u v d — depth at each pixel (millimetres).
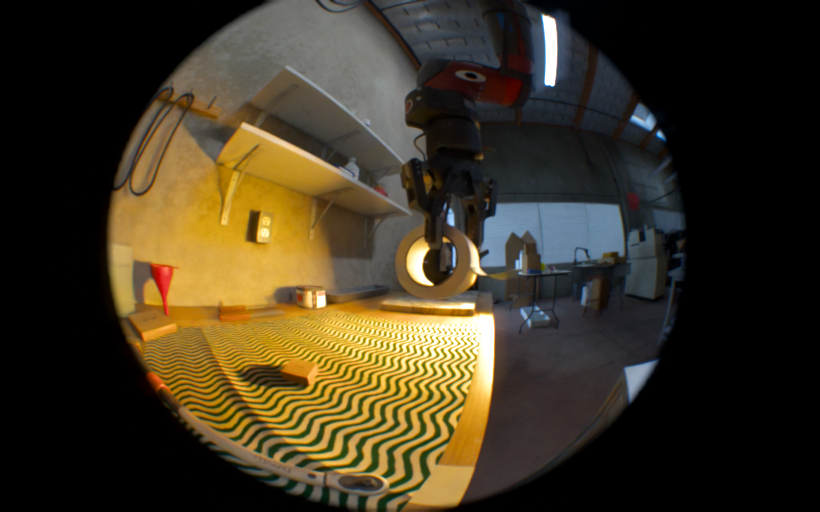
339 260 941
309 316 482
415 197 208
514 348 1647
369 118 1194
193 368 76
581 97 1887
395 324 471
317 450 53
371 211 1056
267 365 177
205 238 354
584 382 506
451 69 180
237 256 467
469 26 1250
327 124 668
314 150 774
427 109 189
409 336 380
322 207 845
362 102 1101
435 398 150
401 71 1915
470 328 407
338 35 660
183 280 263
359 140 823
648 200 1690
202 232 343
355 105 1030
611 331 934
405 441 80
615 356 491
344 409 124
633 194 2203
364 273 1126
